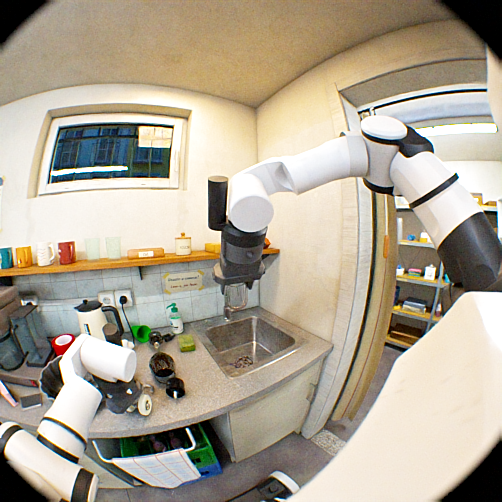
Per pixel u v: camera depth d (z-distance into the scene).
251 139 1.054
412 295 1.624
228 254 0.346
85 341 0.221
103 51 0.297
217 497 0.314
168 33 0.338
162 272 0.849
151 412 0.337
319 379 0.748
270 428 0.609
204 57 0.540
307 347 0.689
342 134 0.254
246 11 0.267
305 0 0.174
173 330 0.795
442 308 0.112
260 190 0.257
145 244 0.802
